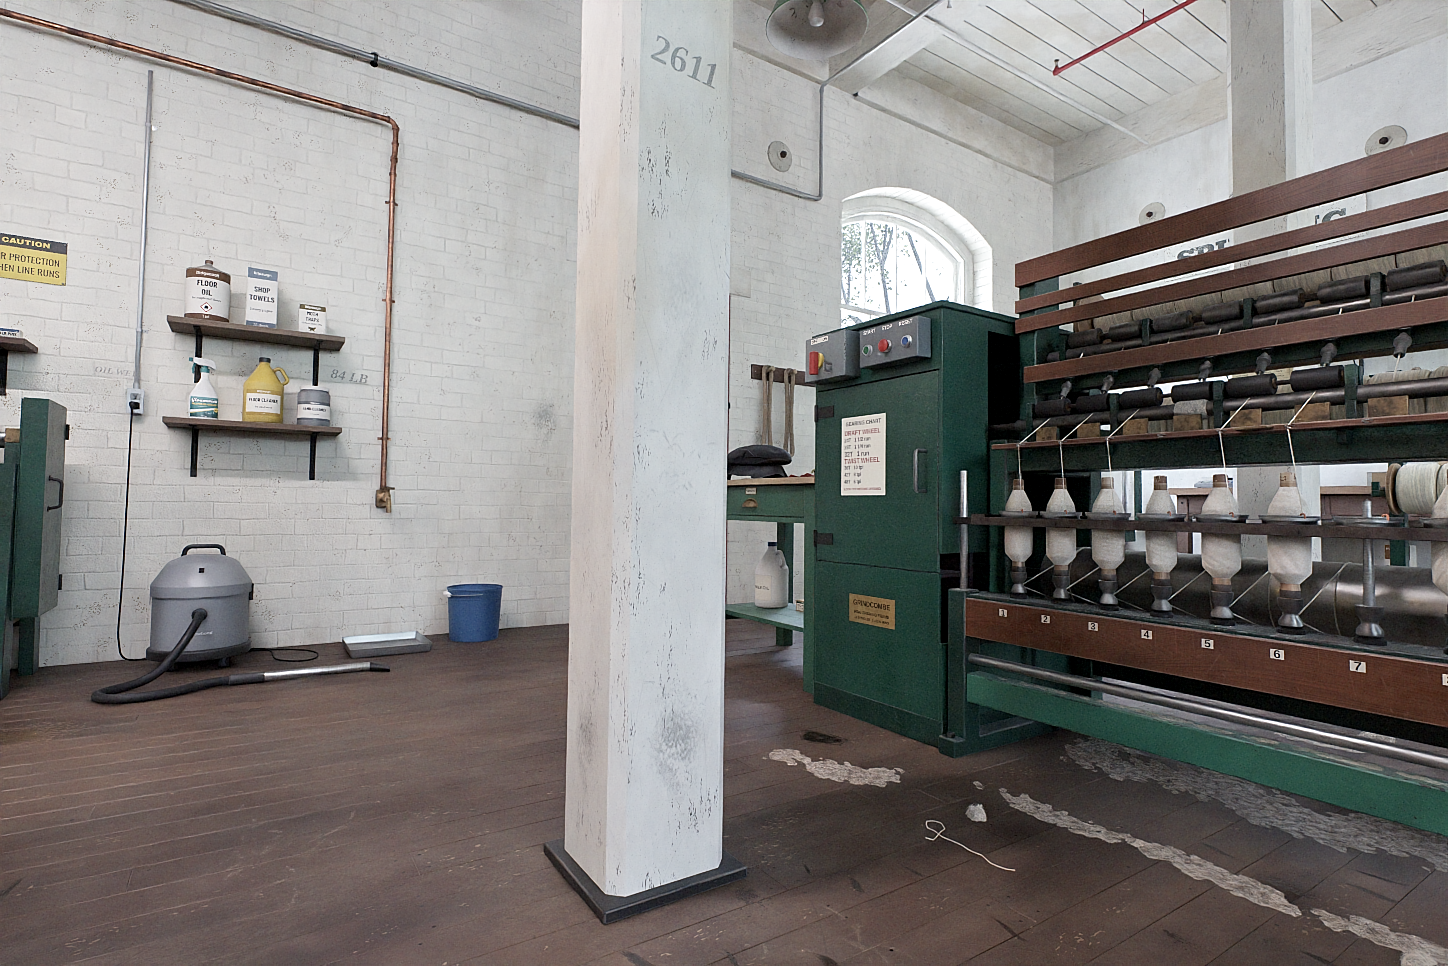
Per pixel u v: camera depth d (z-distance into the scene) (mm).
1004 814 1633
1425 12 4669
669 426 1300
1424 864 1427
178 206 3199
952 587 2216
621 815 1236
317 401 3310
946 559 2239
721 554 1354
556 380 4137
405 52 3735
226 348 3282
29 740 2038
